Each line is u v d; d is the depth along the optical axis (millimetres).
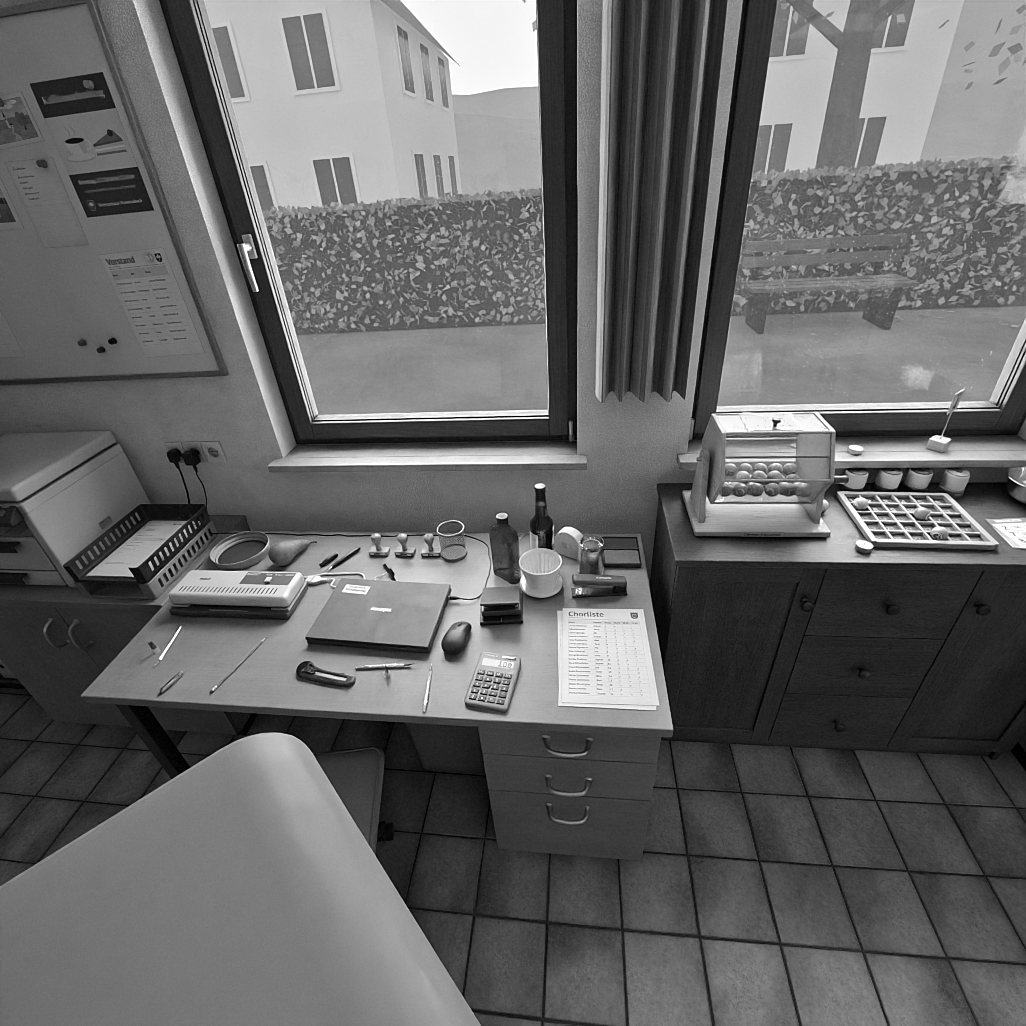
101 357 1674
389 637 1325
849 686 1575
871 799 1647
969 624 1398
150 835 419
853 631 1455
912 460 1518
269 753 483
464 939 1418
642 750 1202
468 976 1350
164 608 1521
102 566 1629
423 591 1458
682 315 1398
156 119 1306
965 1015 1215
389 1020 318
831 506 1527
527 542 1668
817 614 1436
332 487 1870
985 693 1542
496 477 1773
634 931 1408
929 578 1332
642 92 1123
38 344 1673
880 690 1570
